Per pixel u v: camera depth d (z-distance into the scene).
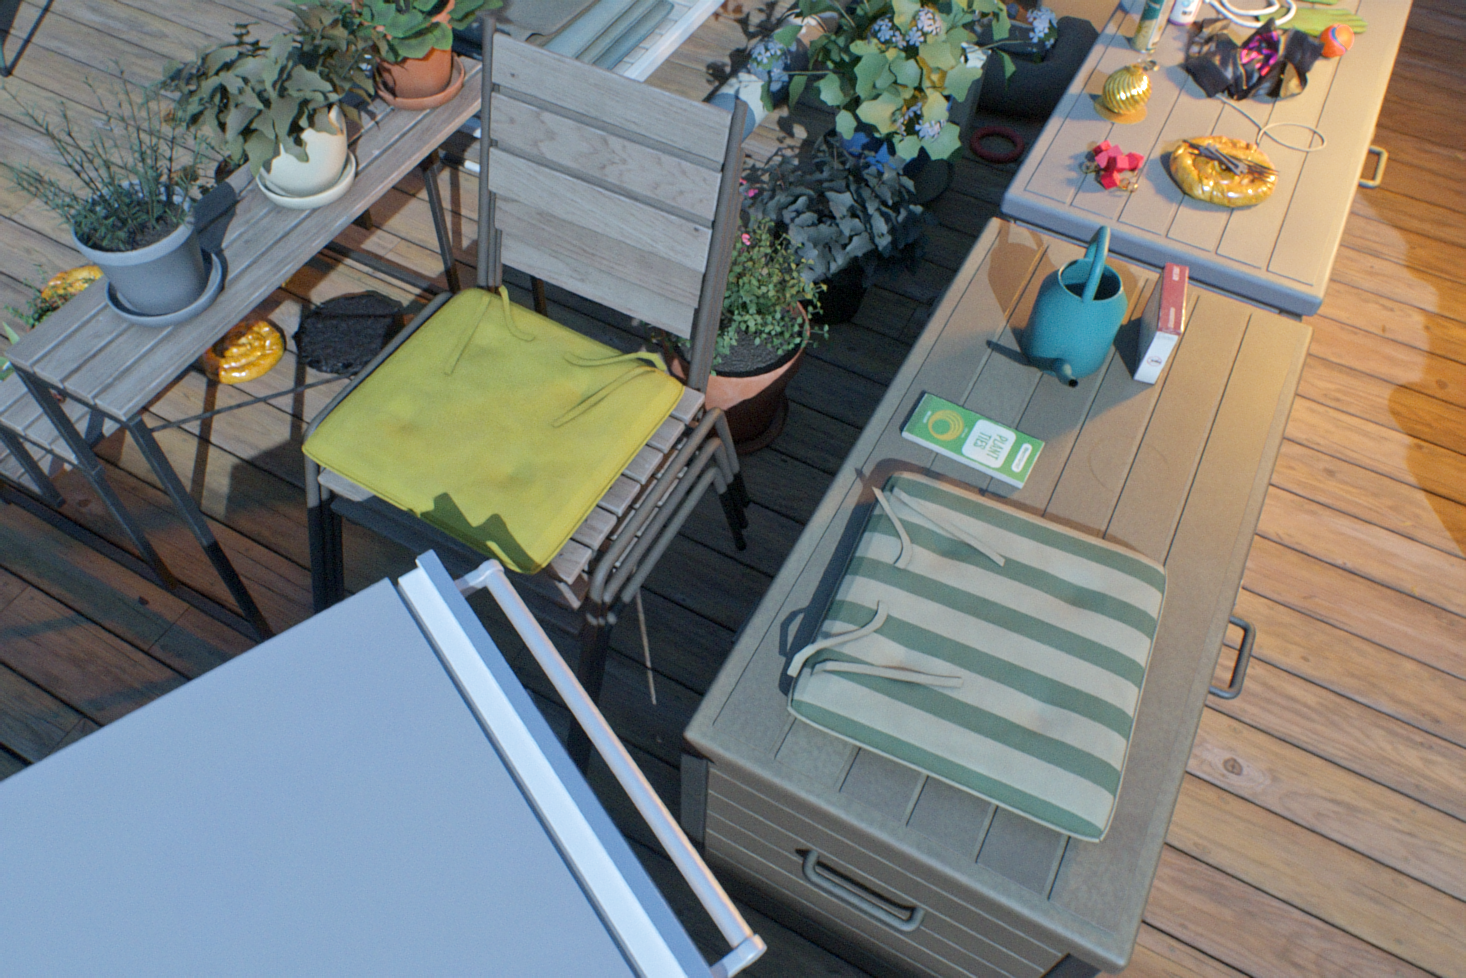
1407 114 3.168
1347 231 2.854
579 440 1.561
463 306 1.722
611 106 1.527
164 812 1.102
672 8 2.764
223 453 2.353
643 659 2.074
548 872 1.073
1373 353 2.591
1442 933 1.801
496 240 1.800
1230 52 2.193
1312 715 2.030
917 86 2.513
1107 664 1.376
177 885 1.059
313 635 1.225
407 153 1.840
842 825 1.323
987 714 1.331
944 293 1.866
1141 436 1.677
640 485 1.679
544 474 1.522
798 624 1.467
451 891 1.061
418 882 1.065
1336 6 2.425
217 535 2.226
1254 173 2.026
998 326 1.811
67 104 3.089
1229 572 1.532
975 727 1.321
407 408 1.594
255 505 2.273
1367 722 2.023
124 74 3.181
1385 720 2.026
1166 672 1.434
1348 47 2.264
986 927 1.351
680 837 1.124
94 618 2.107
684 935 1.037
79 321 1.593
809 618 1.473
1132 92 2.106
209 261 1.658
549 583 1.571
